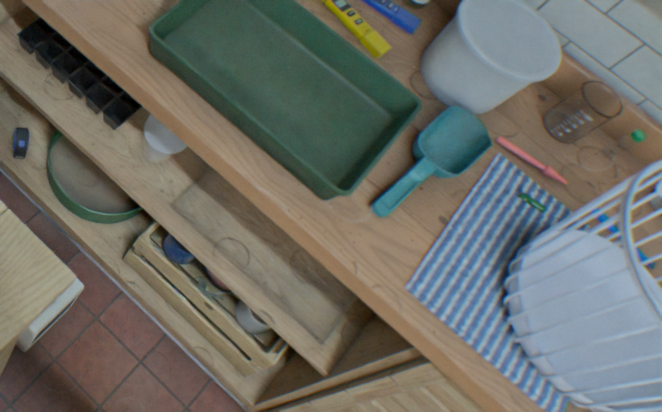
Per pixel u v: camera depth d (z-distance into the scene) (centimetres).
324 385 132.0
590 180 112.9
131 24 117.2
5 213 100.2
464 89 112.2
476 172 110.9
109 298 186.7
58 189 176.2
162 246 176.0
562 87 119.3
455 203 107.6
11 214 100.3
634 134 110.0
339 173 107.5
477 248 103.6
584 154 115.5
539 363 91.5
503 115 117.4
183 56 115.0
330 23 122.7
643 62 108.9
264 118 110.9
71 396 173.3
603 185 112.8
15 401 171.3
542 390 93.8
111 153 149.1
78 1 118.3
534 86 121.5
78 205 172.9
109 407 173.1
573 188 111.7
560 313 99.2
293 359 163.8
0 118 190.2
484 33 108.0
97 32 115.5
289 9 117.0
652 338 97.6
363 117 113.3
